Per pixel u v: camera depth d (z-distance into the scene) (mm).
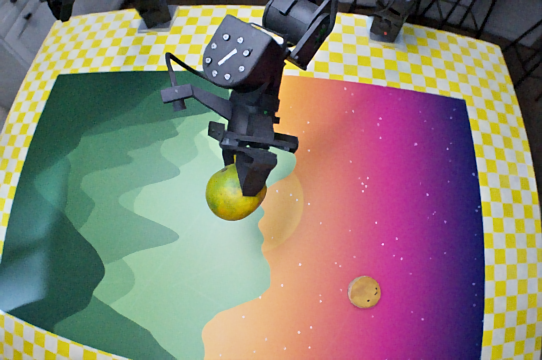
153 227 645
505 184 673
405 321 573
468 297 583
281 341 566
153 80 776
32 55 1084
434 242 629
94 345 553
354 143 709
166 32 839
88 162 698
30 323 558
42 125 739
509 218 643
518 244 620
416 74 783
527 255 609
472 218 645
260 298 597
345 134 717
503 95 768
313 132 719
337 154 700
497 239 627
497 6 1542
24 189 675
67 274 605
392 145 707
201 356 555
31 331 553
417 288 596
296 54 307
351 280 606
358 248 629
